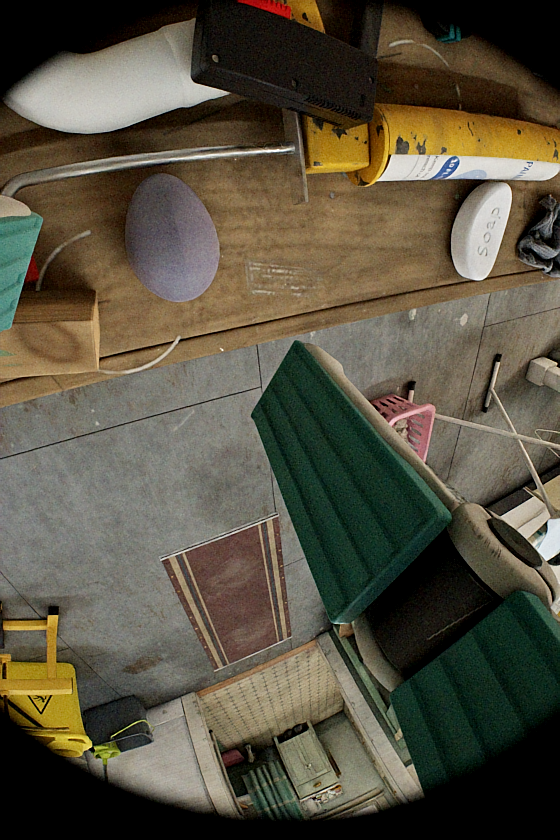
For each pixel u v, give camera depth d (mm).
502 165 275
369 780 3598
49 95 153
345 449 61
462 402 2032
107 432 1257
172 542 1637
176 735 2211
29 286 230
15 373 186
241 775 3306
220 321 298
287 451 76
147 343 282
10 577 1367
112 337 269
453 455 2268
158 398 1275
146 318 273
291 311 320
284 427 79
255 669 2636
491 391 2029
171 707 2360
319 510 60
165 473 1440
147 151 221
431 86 268
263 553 1942
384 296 357
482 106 294
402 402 1659
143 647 1948
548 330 2070
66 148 201
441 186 319
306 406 75
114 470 1339
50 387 267
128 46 158
